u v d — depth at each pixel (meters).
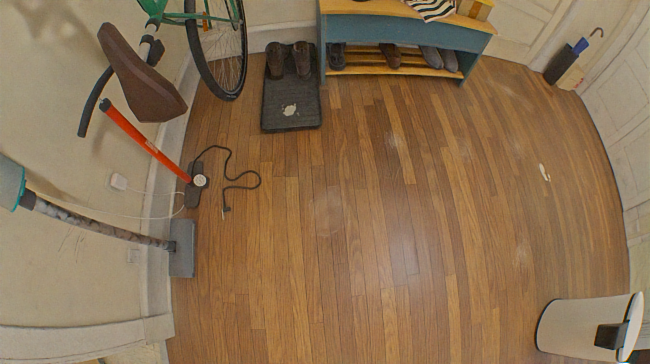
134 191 0.694
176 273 0.773
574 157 1.058
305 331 0.760
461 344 0.710
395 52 1.144
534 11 0.870
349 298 0.810
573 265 0.783
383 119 1.108
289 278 0.839
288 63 1.210
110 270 0.501
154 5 0.323
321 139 1.063
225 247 0.878
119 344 0.408
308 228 0.913
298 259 0.867
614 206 0.897
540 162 1.034
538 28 0.999
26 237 0.206
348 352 0.727
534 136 1.104
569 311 0.534
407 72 1.122
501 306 0.758
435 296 0.802
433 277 0.832
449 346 0.712
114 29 0.231
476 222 0.913
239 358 0.705
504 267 0.827
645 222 0.543
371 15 0.795
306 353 0.725
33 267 0.207
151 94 0.359
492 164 1.023
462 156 1.037
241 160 1.023
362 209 0.942
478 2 0.700
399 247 0.882
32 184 0.246
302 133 1.075
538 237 0.868
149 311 0.622
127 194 0.652
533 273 0.800
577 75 1.127
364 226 0.916
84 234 0.422
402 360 0.704
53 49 0.252
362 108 1.132
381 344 0.736
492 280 0.809
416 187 0.977
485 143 1.069
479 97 1.195
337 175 0.997
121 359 0.618
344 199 0.958
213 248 0.875
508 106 1.184
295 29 1.188
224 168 0.998
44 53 0.223
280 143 1.055
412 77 1.228
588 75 1.125
